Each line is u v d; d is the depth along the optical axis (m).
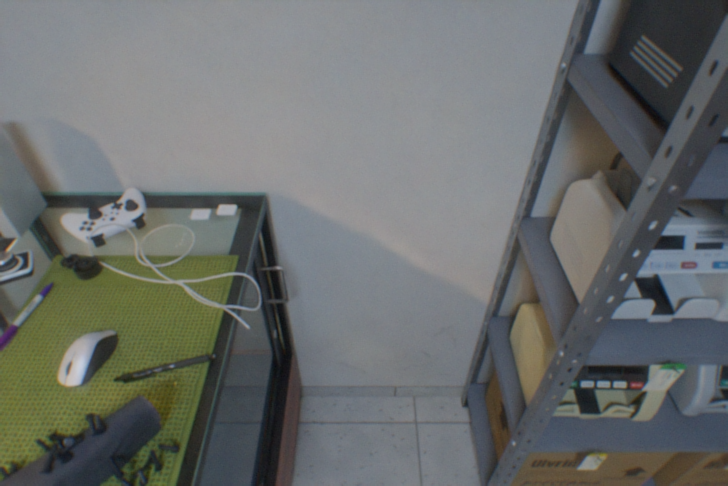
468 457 1.527
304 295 1.295
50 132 0.942
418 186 1.037
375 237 1.144
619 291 0.686
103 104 0.900
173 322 0.755
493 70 0.855
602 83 0.733
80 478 0.533
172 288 0.808
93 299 0.790
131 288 0.808
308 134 0.946
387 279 1.250
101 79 0.865
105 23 0.797
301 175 1.016
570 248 0.906
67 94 0.885
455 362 1.533
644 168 0.592
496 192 1.049
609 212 0.777
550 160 0.990
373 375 1.588
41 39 0.815
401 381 1.616
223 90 0.881
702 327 0.853
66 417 0.638
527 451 1.078
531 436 1.023
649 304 0.814
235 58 0.839
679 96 0.581
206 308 0.777
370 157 0.984
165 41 0.818
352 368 1.557
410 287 1.273
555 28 0.804
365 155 0.981
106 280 0.821
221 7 0.780
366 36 0.813
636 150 0.609
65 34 0.809
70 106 0.902
